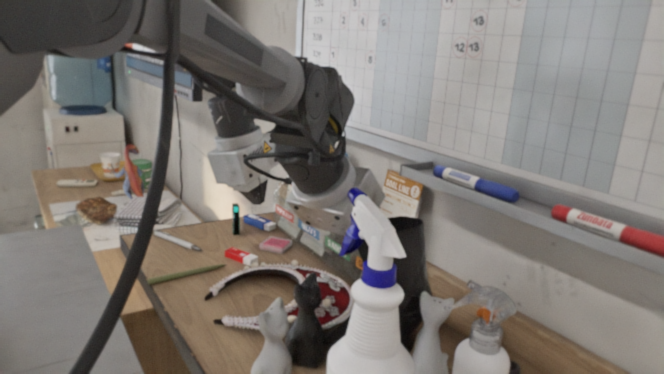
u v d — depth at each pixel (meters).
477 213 0.680
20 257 0.799
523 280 0.630
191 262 0.875
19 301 0.674
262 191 0.754
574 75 0.528
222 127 0.694
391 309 0.414
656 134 0.468
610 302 0.539
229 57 0.310
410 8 0.721
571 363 0.566
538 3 0.553
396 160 0.809
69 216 1.587
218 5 1.357
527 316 0.626
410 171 0.668
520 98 0.586
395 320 0.422
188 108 1.670
